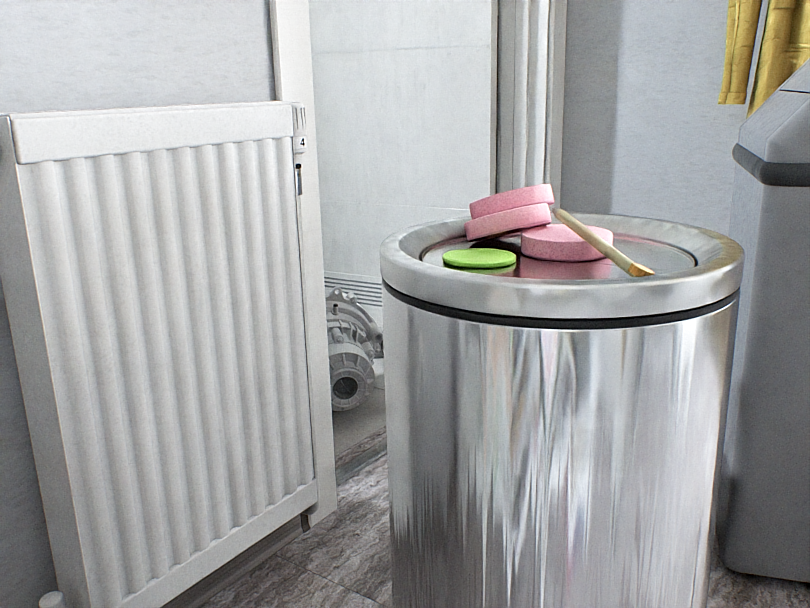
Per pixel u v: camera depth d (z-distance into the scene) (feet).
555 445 1.748
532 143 6.157
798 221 3.173
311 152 3.801
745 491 3.570
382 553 4.007
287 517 3.603
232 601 3.663
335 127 6.912
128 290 2.698
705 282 1.709
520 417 1.750
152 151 2.700
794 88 3.604
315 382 4.092
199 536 3.156
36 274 2.426
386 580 3.788
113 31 2.870
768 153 3.185
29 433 2.829
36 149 2.346
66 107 2.762
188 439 3.029
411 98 6.453
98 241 2.590
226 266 3.082
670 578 1.919
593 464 1.755
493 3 5.936
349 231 7.138
